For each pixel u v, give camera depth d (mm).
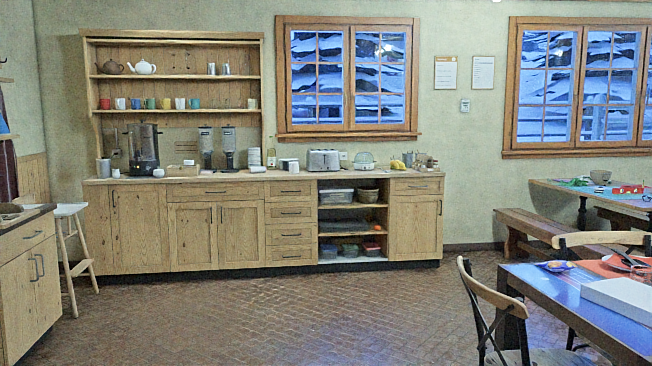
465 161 4952
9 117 3777
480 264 4664
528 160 5043
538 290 1880
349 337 3184
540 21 4817
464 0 4716
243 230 4223
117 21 4326
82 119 4403
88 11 4284
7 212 2793
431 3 4677
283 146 4681
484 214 5063
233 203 4170
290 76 4561
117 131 4458
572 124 5013
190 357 2942
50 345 3113
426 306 3678
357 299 3820
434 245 4483
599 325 1573
